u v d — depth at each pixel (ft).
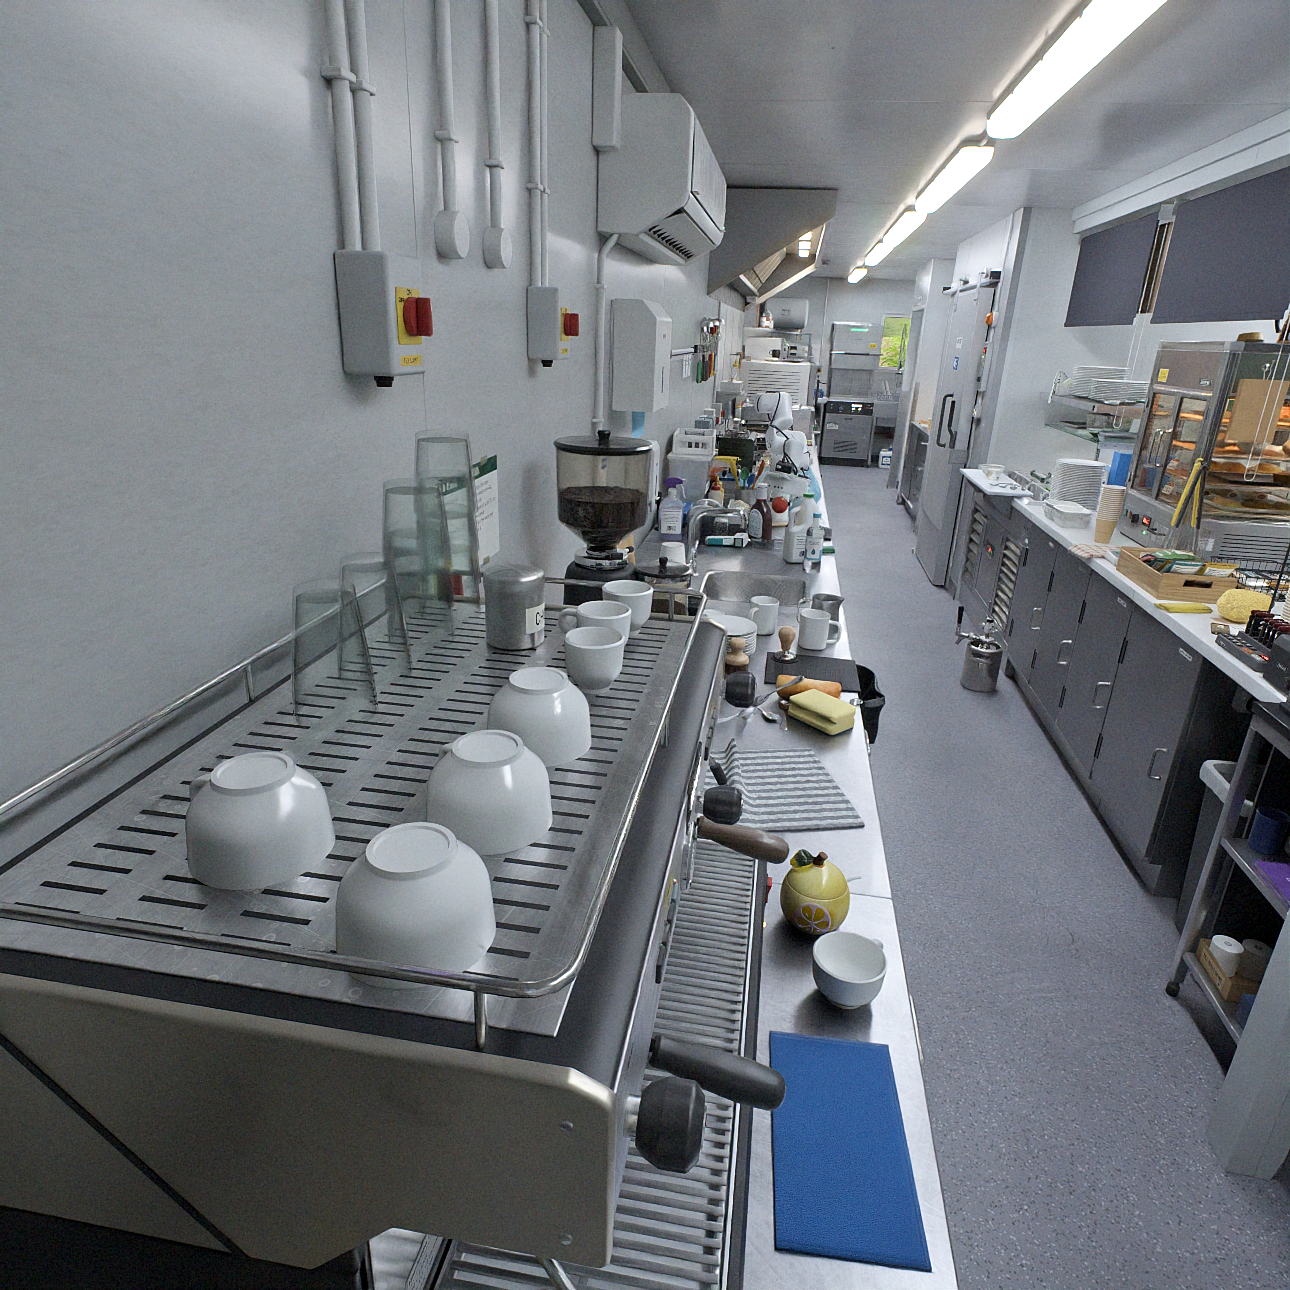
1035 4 6.720
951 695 14.129
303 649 3.293
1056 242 16.621
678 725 2.625
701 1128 1.522
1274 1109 5.839
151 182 2.313
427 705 2.663
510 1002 1.511
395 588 3.915
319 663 2.948
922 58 8.117
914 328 31.345
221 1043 1.445
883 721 13.056
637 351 8.170
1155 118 9.852
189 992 1.511
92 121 2.106
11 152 1.901
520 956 1.621
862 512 28.738
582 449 5.564
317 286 3.153
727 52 8.188
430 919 1.516
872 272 34.231
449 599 3.708
